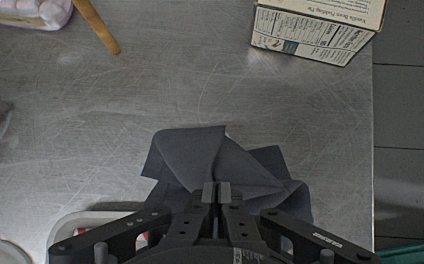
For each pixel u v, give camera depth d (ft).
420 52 4.297
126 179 1.237
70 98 1.286
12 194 1.236
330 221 1.204
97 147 1.257
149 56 1.306
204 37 1.313
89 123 1.271
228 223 0.490
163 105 1.276
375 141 4.140
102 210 1.222
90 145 1.258
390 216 4.006
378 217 4.007
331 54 1.206
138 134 1.261
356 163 1.233
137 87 1.288
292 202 1.084
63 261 0.435
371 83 1.276
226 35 1.313
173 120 1.267
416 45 4.312
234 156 0.945
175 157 1.011
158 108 1.275
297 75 1.285
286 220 0.542
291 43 1.190
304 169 1.232
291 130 1.254
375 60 4.292
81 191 1.234
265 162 1.231
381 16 1.005
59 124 1.272
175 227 0.475
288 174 1.223
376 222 3.999
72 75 1.299
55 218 1.221
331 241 0.478
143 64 1.301
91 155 1.253
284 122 1.259
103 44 1.316
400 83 4.242
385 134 4.151
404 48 4.309
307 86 1.278
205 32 1.316
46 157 1.254
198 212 0.564
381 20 1.007
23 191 1.237
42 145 1.261
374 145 4.133
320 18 1.012
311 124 1.256
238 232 0.465
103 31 1.130
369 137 1.246
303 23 1.055
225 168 0.812
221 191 0.667
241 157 0.976
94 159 1.250
